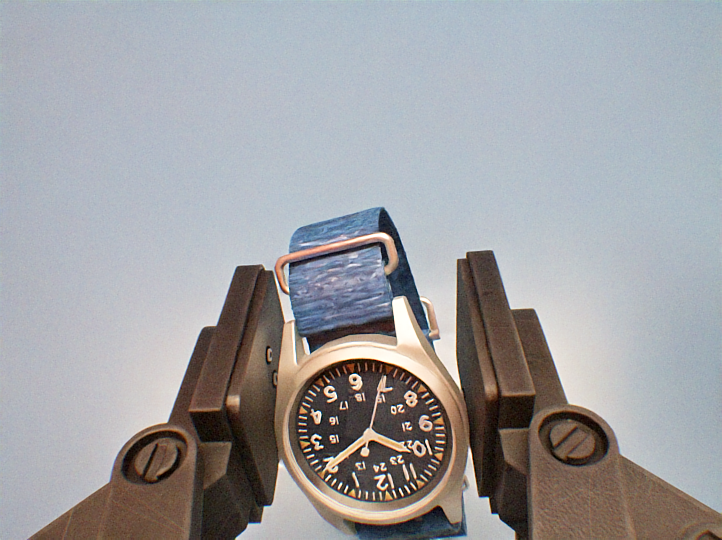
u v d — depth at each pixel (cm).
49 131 32.3
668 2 35.6
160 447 8.6
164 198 30.2
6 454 24.8
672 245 28.4
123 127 32.3
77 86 33.7
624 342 26.3
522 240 28.7
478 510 23.4
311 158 31.1
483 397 8.9
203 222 29.5
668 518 7.6
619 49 34.0
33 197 30.4
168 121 32.4
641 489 7.9
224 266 28.4
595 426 8.3
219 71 33.9
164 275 28.3
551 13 35.4
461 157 30.9
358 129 31.9
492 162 30.8
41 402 25.7
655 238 28.6
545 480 7.5
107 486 8.6
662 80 32.9
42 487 24.2
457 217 29.4
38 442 25.0
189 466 8.1
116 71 34.1
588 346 26.3
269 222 29.5
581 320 26.8
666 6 35.5
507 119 32.0
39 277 28.4
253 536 23.2
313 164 30.9
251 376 9.7
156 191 30.4
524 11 35.5
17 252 29.0
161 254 28.8
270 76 33.7
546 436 8.3
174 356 26.5
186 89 33.4
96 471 24.4
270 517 23.5
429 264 28.2
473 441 10.7
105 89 33.5
